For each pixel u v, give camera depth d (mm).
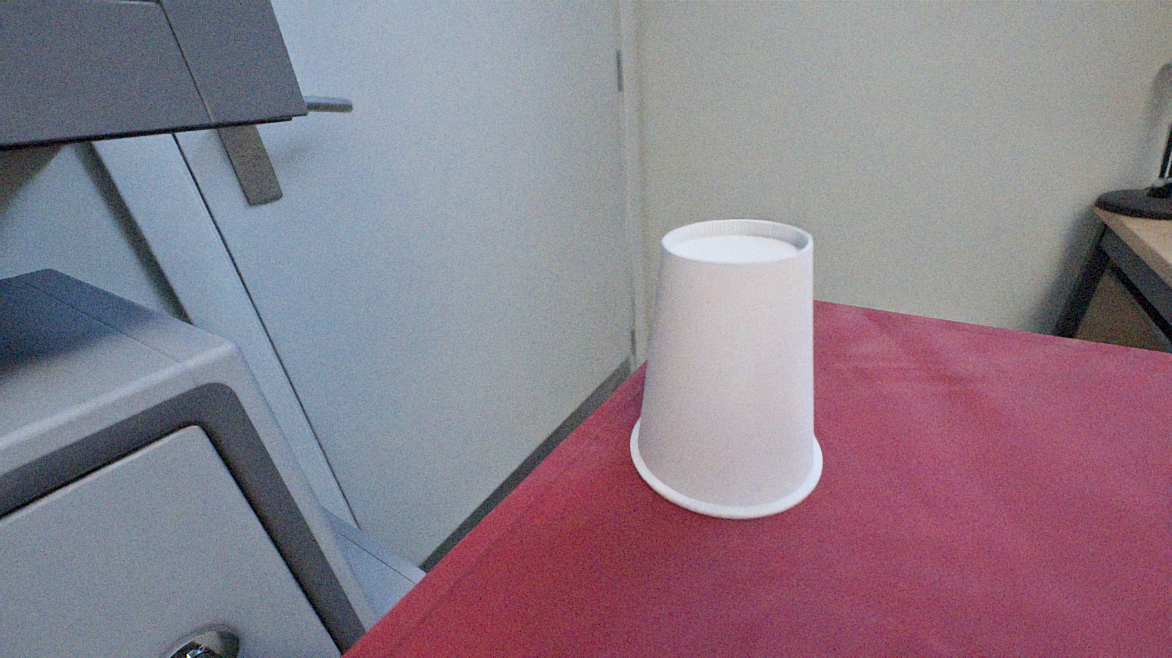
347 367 738
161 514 236
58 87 170
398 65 715
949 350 254
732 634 135
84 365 238
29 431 192
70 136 175
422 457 905
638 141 1386
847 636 132
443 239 849
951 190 1074
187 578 251
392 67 707
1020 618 132
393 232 761
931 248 1144
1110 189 942
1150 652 122
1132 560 144
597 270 1327
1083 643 126
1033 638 128
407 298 808
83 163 460
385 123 715
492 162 914
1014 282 1089
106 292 344
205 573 258
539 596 150
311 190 643
